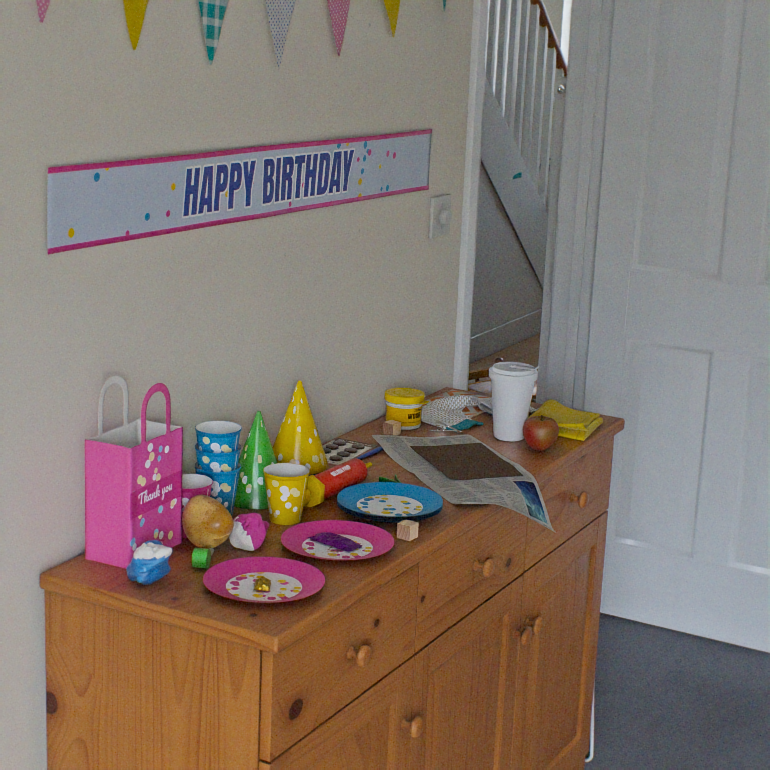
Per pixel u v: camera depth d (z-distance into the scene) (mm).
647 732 3786
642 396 4267
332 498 2753
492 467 2946
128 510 2374
